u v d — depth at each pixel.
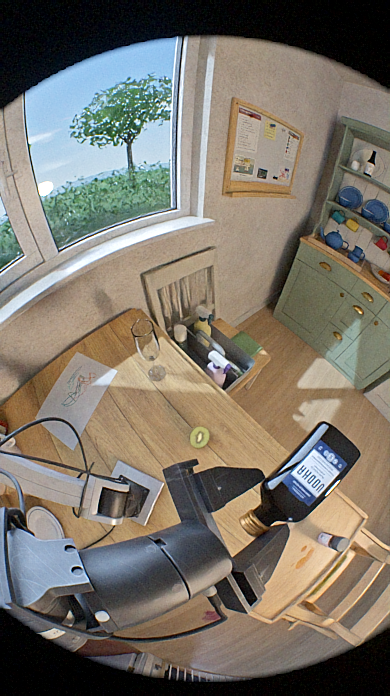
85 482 0.244
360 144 0.451
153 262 0.686
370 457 1.089
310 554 0.301
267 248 1.184
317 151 0.642
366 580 0.197
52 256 0.436
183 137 0.380
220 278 1.078
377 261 1.007
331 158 0.714
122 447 0.462
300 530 0.352
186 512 0.113
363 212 0.766
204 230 0.733
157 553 0.067
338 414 1.302
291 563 0.292
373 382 1.336
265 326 1.740
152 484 0.407
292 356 1.577
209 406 0.547
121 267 0.600
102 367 0.588
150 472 0.434
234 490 0.139
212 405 0.549
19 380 0.515
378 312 0.952
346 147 0.505
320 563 0.277
